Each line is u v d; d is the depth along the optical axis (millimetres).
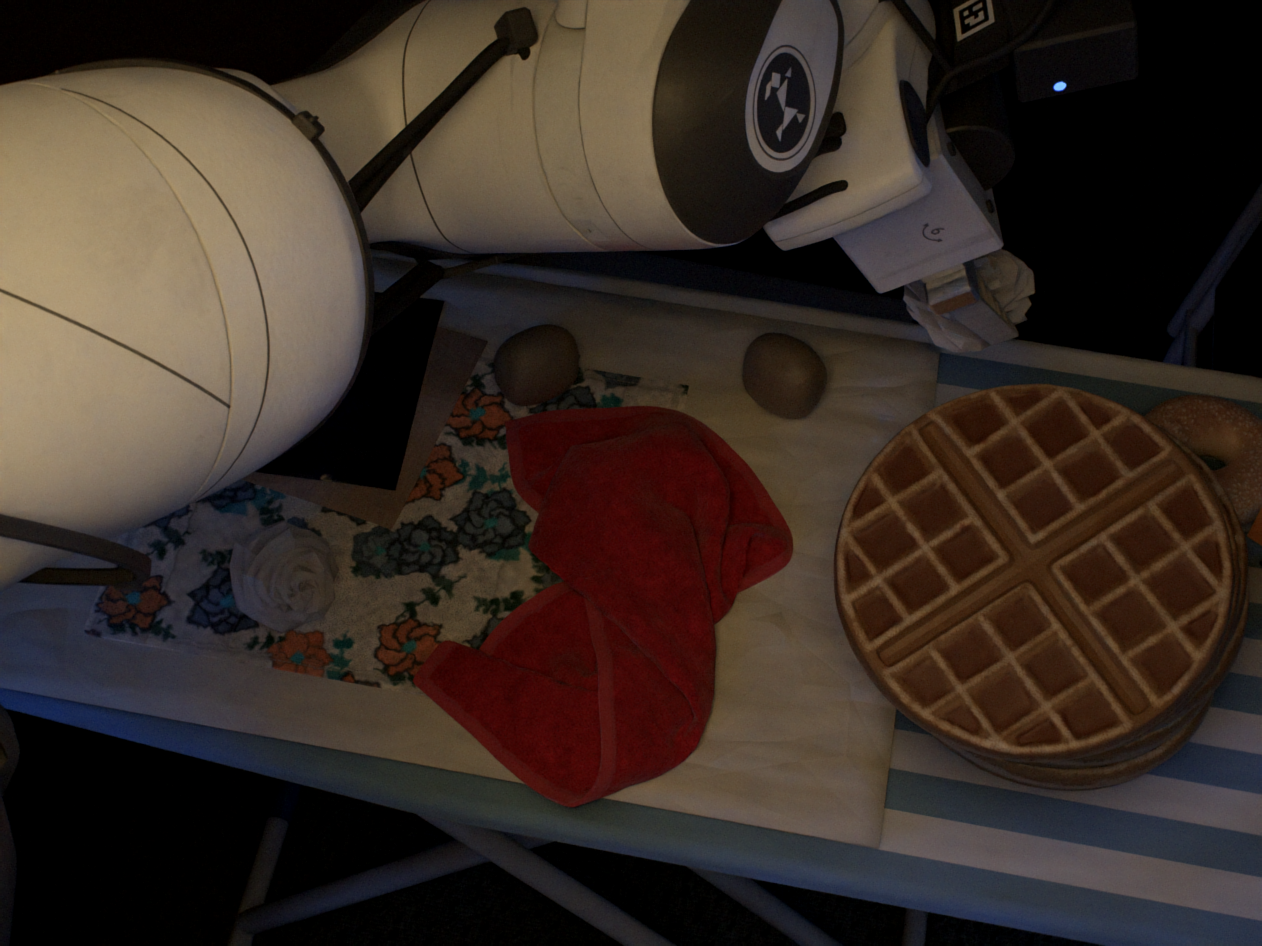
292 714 977
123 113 428
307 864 1825
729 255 2238
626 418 1072
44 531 395
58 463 398
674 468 1020
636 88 599
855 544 862
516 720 963
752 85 605
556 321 1117
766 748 967
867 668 847
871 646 845
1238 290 1880
